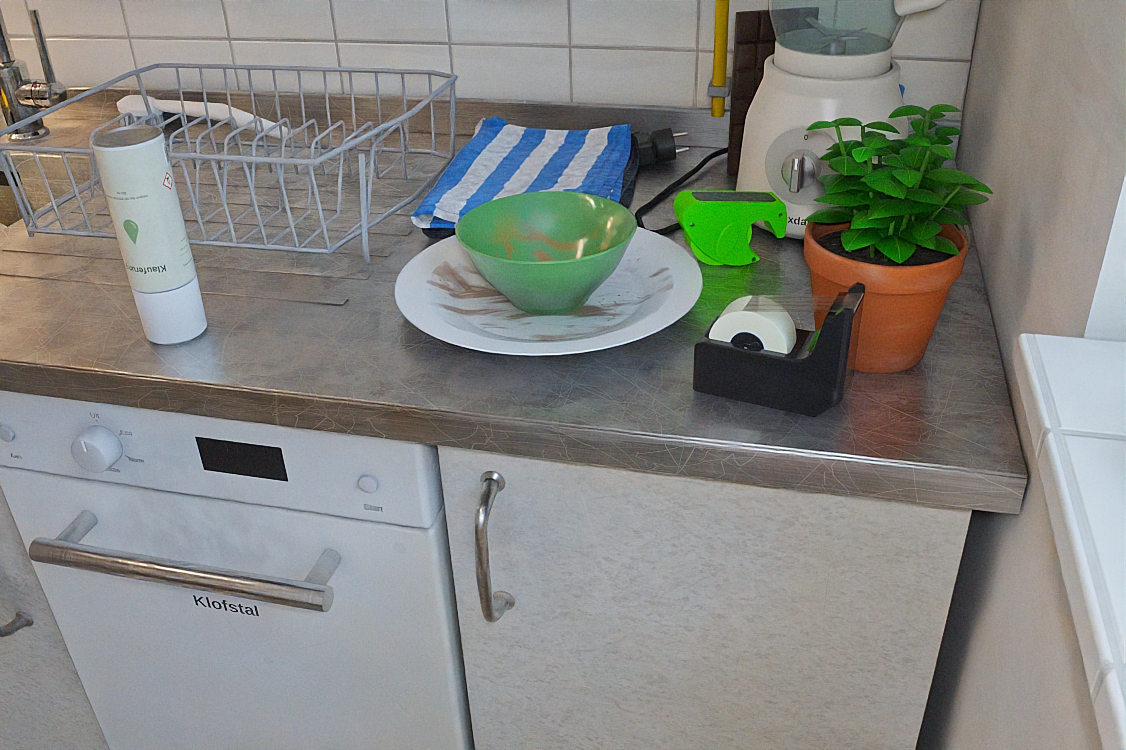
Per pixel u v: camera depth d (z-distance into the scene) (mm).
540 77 1213
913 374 751
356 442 797
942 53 1090
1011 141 818
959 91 1105
